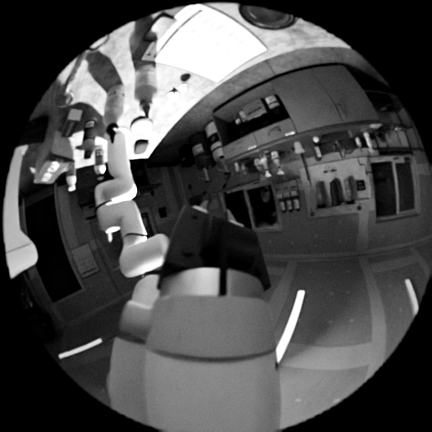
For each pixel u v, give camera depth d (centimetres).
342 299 82.2
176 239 7.8
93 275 153.1
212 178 259.6
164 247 31.5
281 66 62.3
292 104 85.2
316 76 50.7
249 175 209.8
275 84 83.2
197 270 6.3
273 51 13.4
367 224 107.5
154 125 45.1
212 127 178.1
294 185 158.8
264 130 114.9
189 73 22.5
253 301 5.3
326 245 158.7
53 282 77.5
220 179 248.4
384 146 54.8
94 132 22.7
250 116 137.2
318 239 165.8
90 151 23.3
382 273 65.2
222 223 8.4
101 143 36.7
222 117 157.6
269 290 150.3
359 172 99.6
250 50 14.2
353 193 114.1
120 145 36.8
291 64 55.2
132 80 16.6
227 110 141.4
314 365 37.1
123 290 193.1
